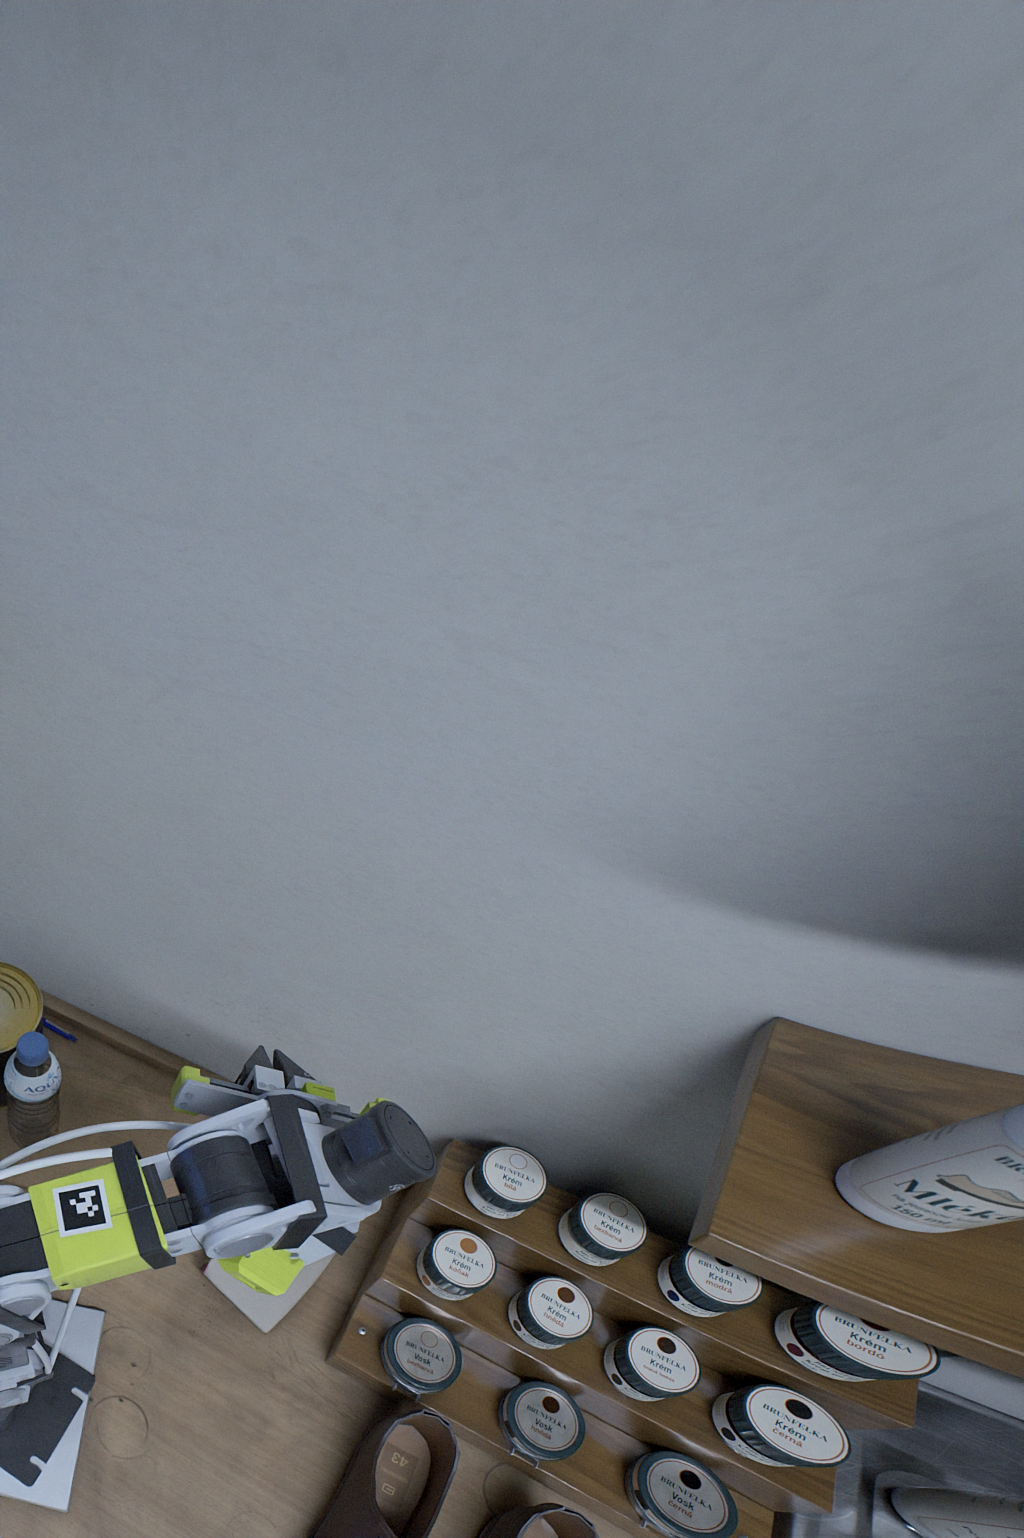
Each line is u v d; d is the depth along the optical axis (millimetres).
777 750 539
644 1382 814
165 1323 987
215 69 478
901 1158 561
